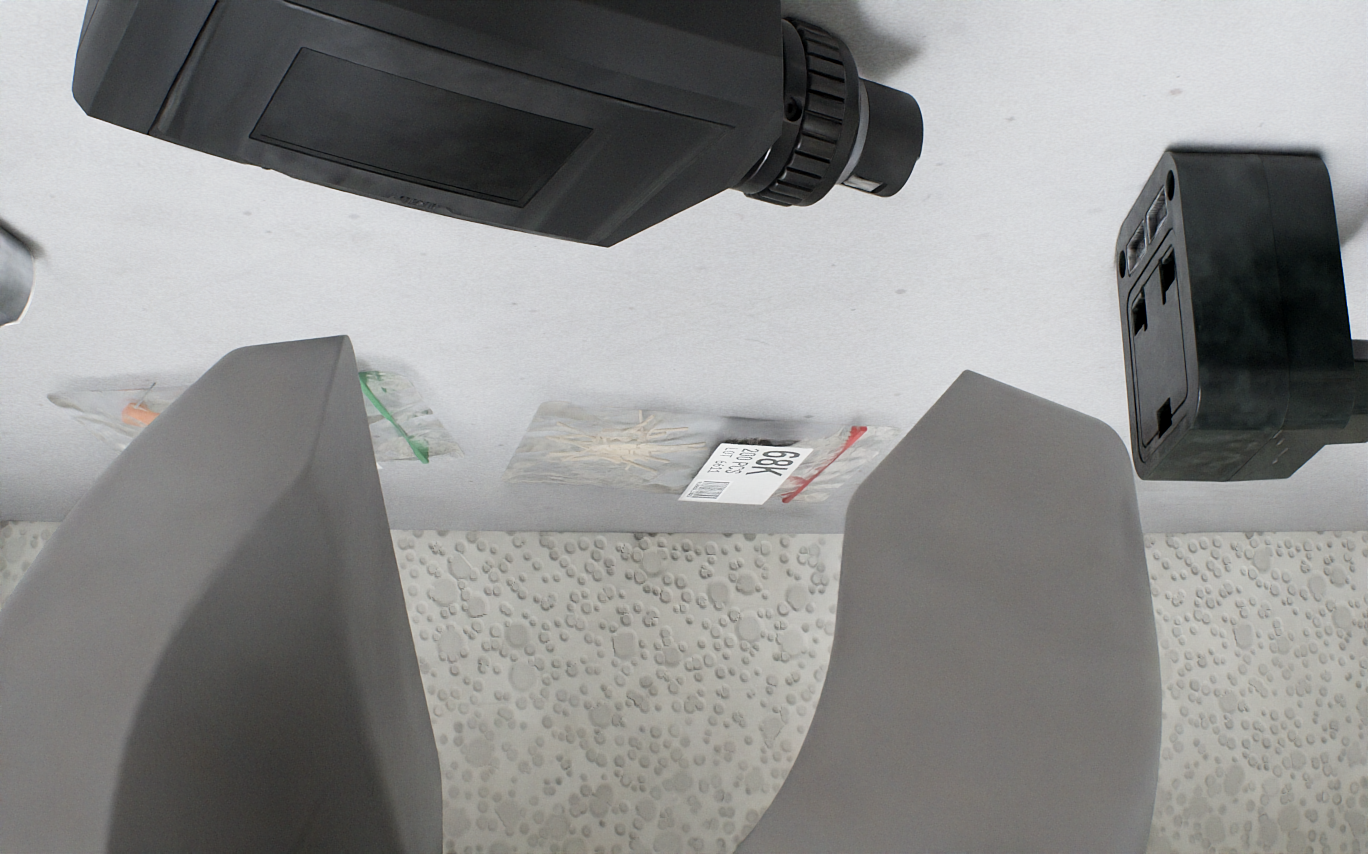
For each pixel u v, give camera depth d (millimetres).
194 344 407
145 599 130
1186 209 312
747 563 578
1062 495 140
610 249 363
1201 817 569
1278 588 593
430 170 250
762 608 574
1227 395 304
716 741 561
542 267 371
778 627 573
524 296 385
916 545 133
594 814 551
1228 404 305
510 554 571
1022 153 324
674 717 562
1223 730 578
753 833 110
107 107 238
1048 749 115
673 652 568
